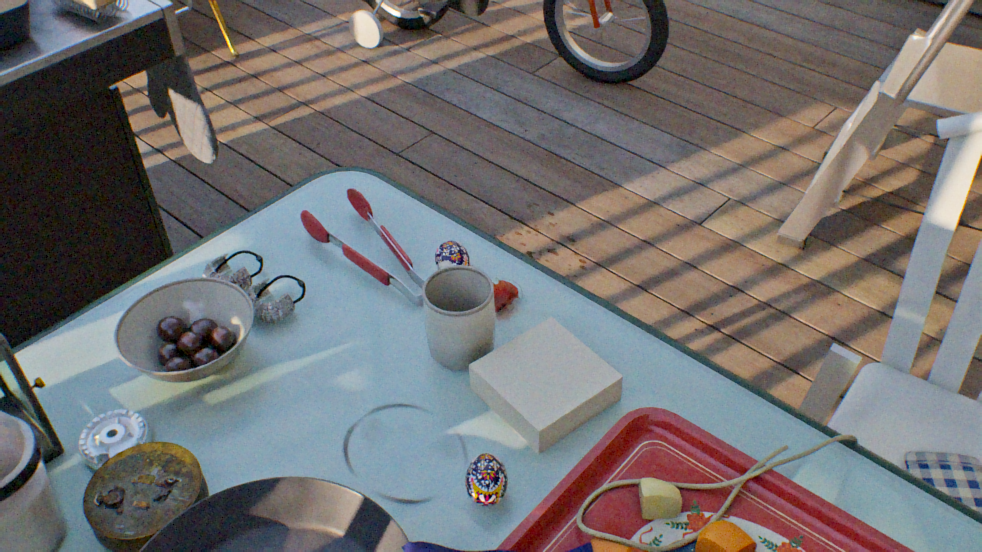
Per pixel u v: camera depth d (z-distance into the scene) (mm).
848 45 3049
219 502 920
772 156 2609
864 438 1373
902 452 1353
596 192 2510
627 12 3257
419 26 3154
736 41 3088
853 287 2214
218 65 3062
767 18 3199
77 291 1955
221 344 1092
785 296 2197
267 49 3132
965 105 1993
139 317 1106
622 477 974
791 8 3247
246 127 2787
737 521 932
